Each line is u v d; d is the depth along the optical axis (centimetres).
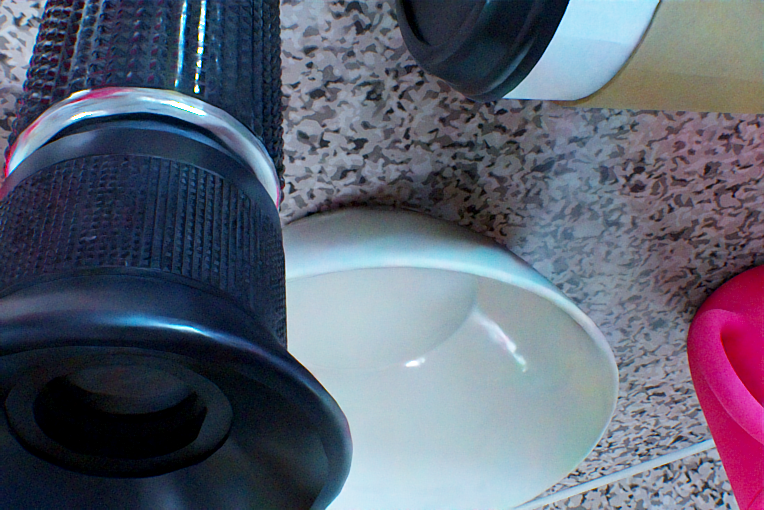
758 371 29.9
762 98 20.9
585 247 31.8
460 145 28.0
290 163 27.9
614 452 41.8
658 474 42.2
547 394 31.6
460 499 33.7
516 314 31.3
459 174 28.8
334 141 27.4
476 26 17.7
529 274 24.9
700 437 41.5
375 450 34.7
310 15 24.3
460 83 19.6
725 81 19.9
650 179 29.8
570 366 30.0
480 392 33.7
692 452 41.8
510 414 33.0
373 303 32.2
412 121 27.2
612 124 28.0
